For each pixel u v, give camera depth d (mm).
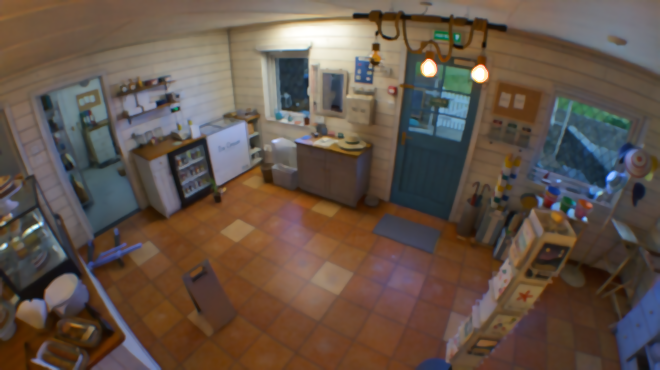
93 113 4578
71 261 1126
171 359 1647
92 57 2155
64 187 2271
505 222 2696
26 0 312
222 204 3541
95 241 2713
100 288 2017
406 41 1564
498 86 2242
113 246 2676
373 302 2237
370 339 1920
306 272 2547
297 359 1768
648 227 1733
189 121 3307
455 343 1266
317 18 2883
